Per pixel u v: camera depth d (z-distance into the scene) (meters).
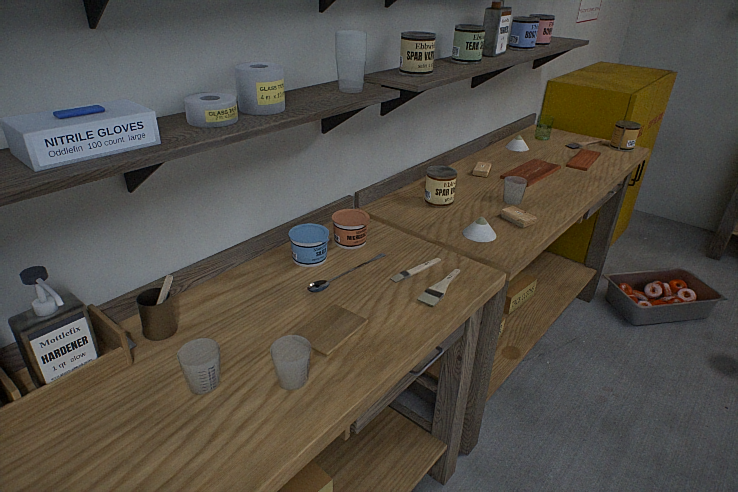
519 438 2.061
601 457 1.995
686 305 2.692
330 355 1.146
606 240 2.695
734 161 3.487
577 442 2.053
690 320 2.782
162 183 1.213
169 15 1.092
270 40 1.311
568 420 2.150
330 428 0.973
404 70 1.614
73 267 1.117
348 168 1.734
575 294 2.580
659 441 2.071
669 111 3.624
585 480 1.905
